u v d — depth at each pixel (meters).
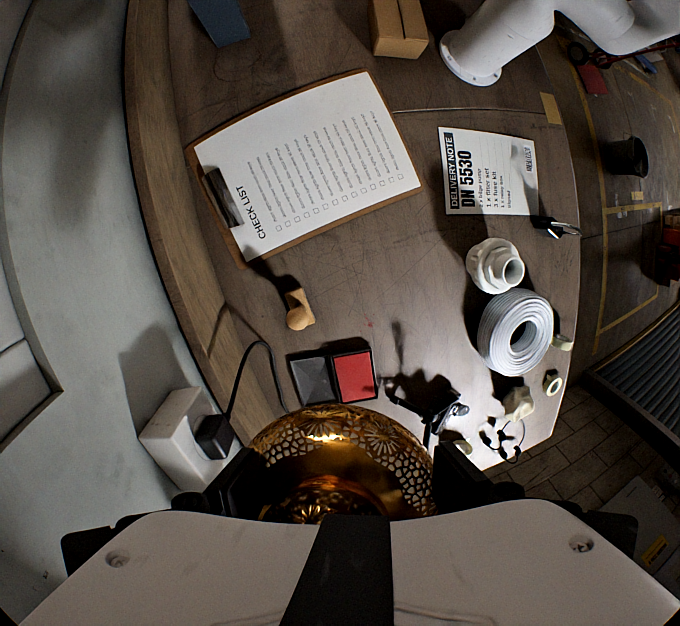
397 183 0.375
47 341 0.117
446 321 0.456
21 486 0.052
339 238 0.400
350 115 0.338
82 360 0.149
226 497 0.068
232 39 0.270
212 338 0.341
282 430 0.115
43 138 0.103
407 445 0.109
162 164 0.274
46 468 0.080
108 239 0.204
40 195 0.113
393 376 0.483
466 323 0.461
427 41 0.255
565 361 0.522
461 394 0.512
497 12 0.161
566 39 0.846
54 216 0.132
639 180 1.221
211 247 0.388
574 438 1.318
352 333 0.449
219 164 0.346
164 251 0.271
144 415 0.205
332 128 0.343
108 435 0.151
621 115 1.033
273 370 0.455
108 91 0.177
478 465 0.608
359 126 0.344
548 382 0.521
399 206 0.390
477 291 0.443
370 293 0.430
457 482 0.076
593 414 1.399
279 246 0.394
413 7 0.231
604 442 1.134
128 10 0.140
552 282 0.450
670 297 1.670
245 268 0.400
